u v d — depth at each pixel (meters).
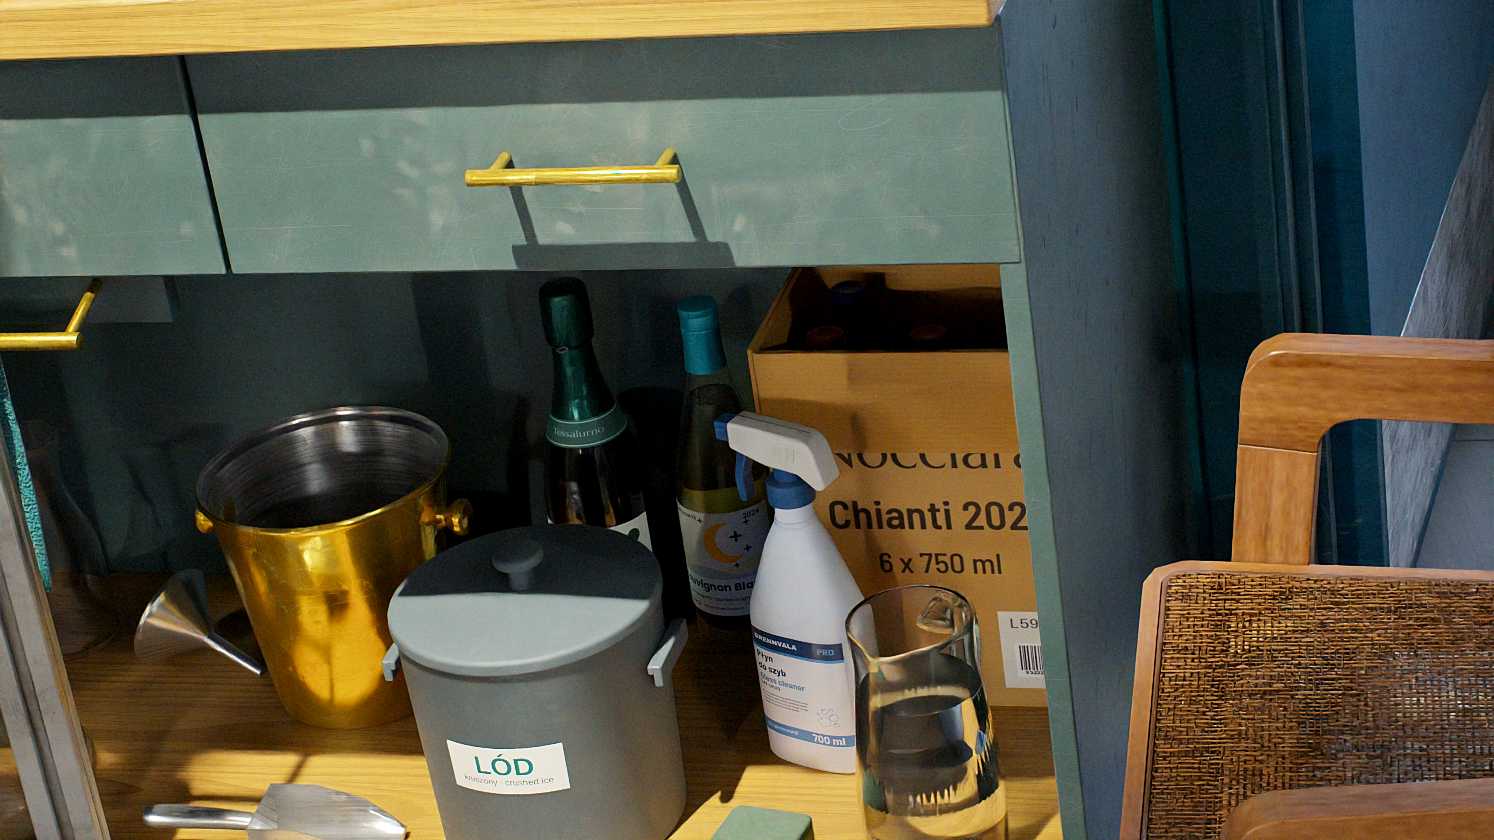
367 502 2.813
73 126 2.205
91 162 2.215
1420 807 1.652
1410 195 2.932
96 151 2.210
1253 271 2.607
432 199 2.163
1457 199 3.193
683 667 2.746
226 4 2.105
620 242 2.143
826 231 2.102
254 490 2.774
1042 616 2.197
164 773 2.707
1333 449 2.824
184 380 2.910
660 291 2.749
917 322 2.677
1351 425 2.808
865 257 2.104
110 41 2.139
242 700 2.794
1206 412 2.675
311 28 2.098
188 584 2.833
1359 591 2.135
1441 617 2.096
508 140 2.128
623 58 2.081
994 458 2.523
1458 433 3.256
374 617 2.669
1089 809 2.278
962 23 1.987
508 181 2.099
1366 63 2.700
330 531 2.609
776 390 2.537
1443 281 3.124
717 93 2.076
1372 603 2.120
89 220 2.237
